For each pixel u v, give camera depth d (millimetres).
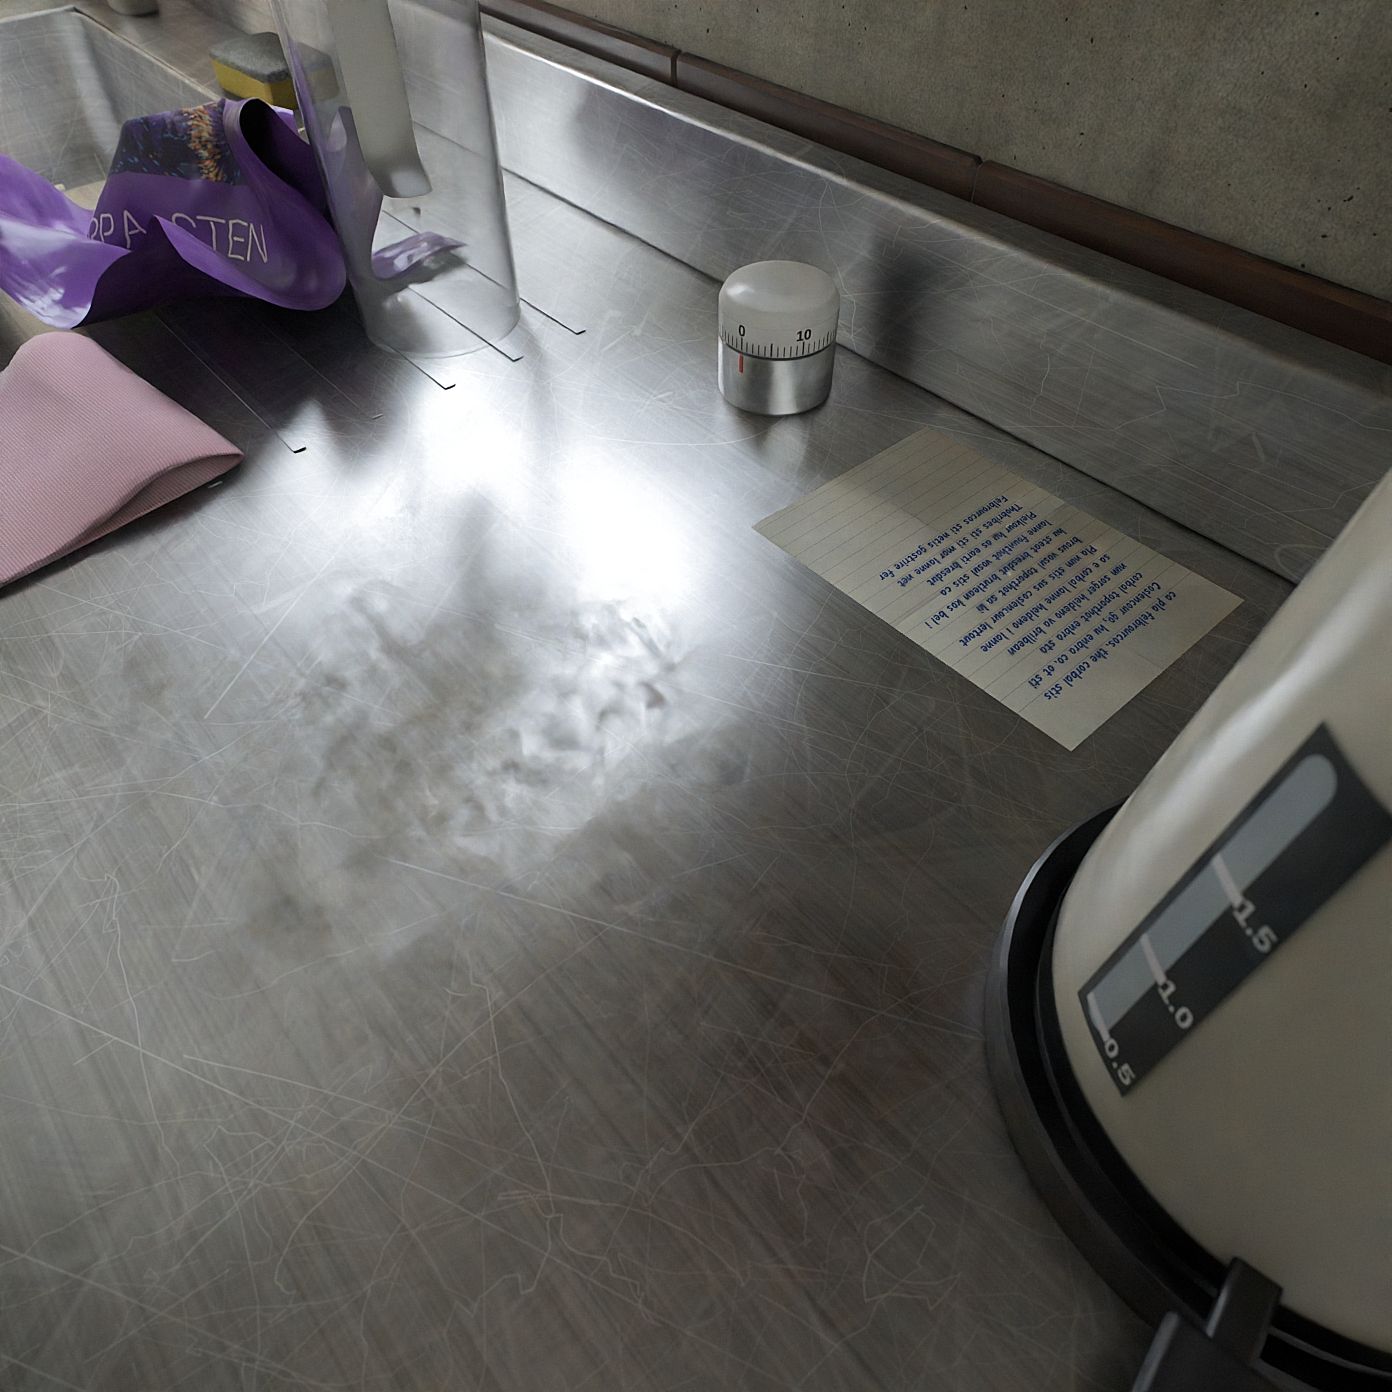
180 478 489
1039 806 355
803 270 500
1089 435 471
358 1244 264
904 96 501
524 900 332
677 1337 249
